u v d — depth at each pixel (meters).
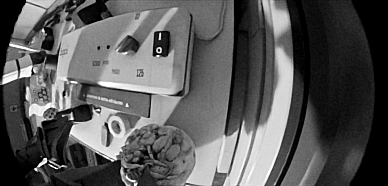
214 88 0.232
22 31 0.340
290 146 0.078
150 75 0.160
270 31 0.138
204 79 0.235
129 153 0.146
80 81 0.198
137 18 0.161
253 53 0.209
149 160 0.139
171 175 0.140
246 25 0.353
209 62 0.232
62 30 0.336
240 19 0.331
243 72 0.404
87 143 0.312
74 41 0.195
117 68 0.170
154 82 0.160
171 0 0.240
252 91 0.203
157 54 0.152
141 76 0.163
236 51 0.409
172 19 0.152
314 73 0.060
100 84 0.186
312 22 0.055
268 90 0.145
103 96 0.230
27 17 0.244
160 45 0.149
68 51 0.201
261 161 0.125
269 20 0.137
